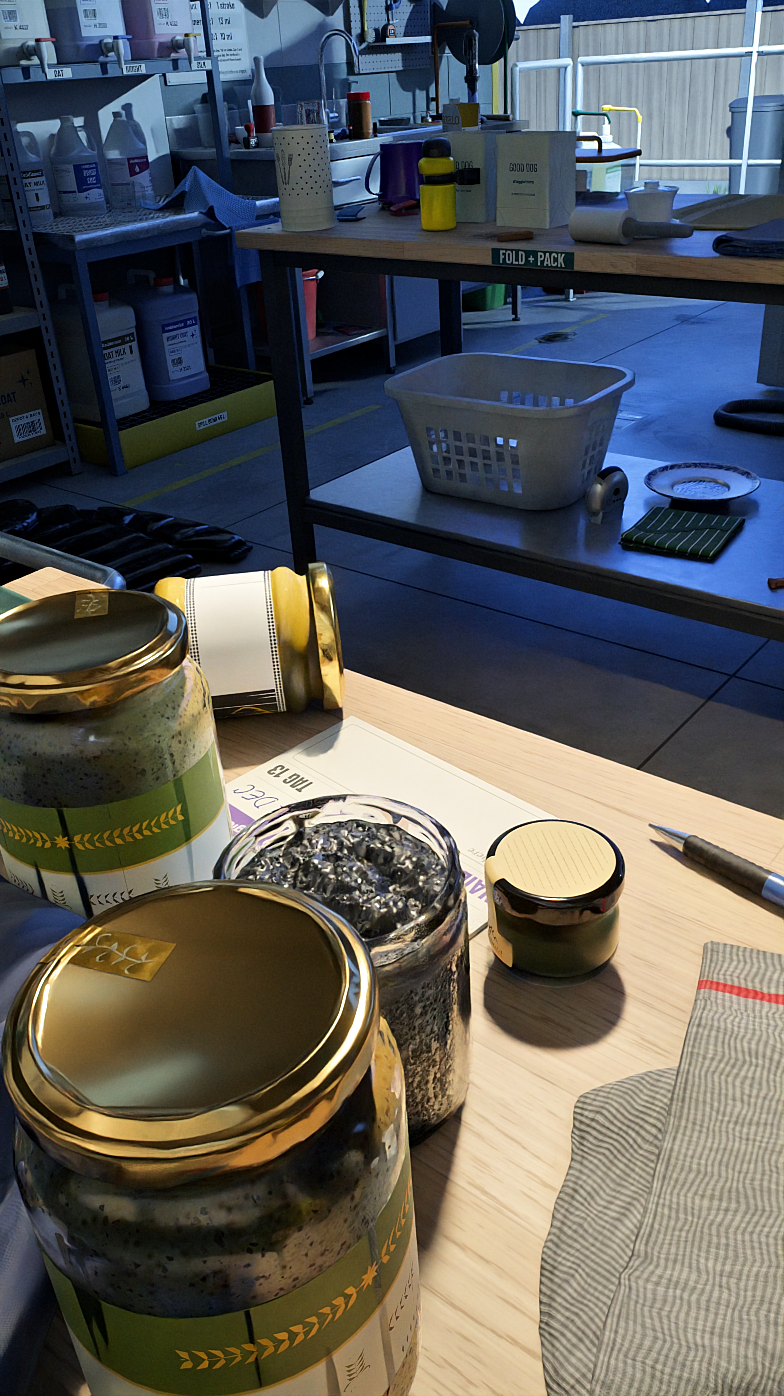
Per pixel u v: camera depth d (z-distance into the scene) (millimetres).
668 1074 314
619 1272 273
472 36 4656
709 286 1689
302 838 320
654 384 4216
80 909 336
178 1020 192
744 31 12287
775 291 1631
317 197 2115
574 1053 337
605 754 2047
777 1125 295
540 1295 271
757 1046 315
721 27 12541
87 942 210
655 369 4405
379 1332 213
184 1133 172
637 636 2445
